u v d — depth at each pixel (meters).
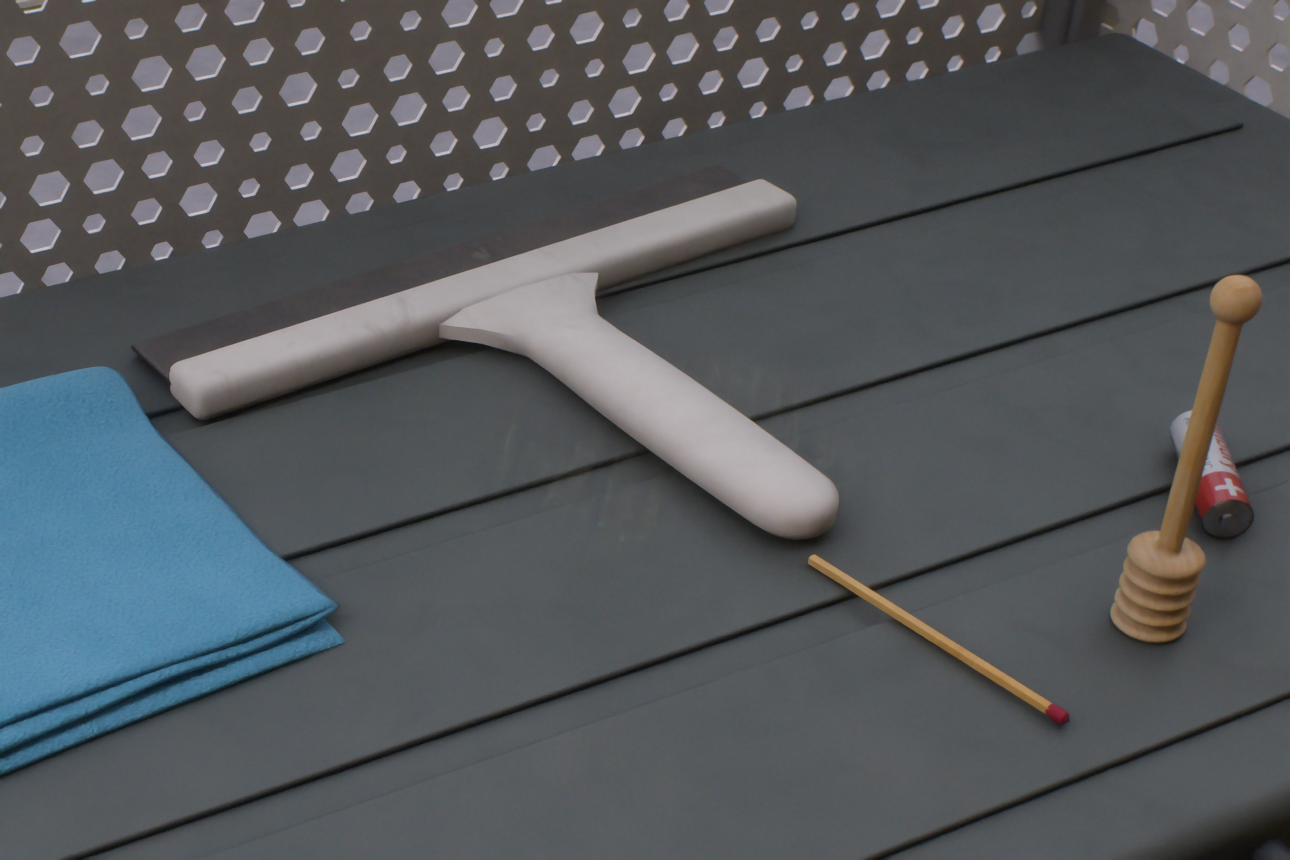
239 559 0.628
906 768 0.564
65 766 0.565
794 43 0.956
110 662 0.585
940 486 0.665
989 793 0.556
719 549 0.639
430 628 0.610
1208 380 0.562
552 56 0.900
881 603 0.614
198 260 0.782
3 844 0.542
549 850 0.540
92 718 0.576
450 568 0.632
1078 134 0.857
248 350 0.706
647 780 0.560
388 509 0.656
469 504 0.660
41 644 0.595
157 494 0.654
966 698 0.586
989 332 0.737
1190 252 0.781
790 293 0.758
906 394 0.711
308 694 0.587
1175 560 0.592
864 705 0.584
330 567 0.637
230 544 0.635
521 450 0.681
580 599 0.620
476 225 0.798
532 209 0.808
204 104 0.838
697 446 0.658
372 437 0.687
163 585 0.617
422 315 0.724
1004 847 0.544
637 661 0.598
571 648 0.603
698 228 0.772
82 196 0.836
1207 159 0.839
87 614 0.606
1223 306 0.547
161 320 0.744
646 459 0.681
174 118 0.835
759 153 0.844
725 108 0.959
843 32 0.965
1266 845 0.562
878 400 0.708
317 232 0.799
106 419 0.682
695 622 0.612
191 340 0.723
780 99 0.970
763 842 0.542
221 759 0.567
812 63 0.967
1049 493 0.662
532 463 0.675
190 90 0.832
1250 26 0.931
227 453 0.680
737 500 0.644
